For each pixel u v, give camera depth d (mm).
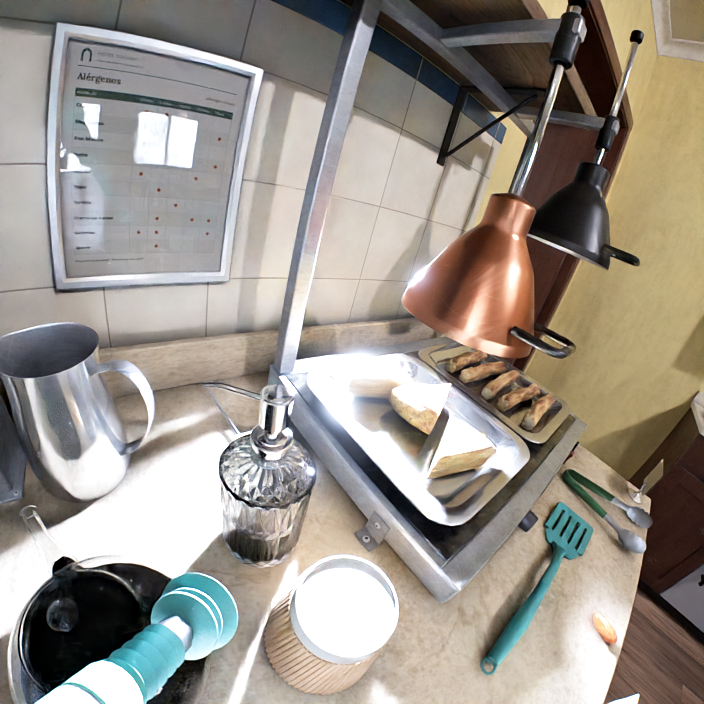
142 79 244
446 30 299
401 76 424
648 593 1081
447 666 222
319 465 415
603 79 865
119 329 386
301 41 316
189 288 426
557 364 1825
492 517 335
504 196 288
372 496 332
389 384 465
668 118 1058
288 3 275
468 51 361
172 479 328
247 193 404
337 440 389
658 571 1025
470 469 394
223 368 503
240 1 248
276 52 310
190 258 400
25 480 247
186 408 432
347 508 366
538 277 1648
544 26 216
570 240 399
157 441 366
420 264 718
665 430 1336
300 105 372
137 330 405
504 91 425
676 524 983
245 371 535
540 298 1658
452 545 289
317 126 404
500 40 265
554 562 320
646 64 951
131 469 318
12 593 159
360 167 487
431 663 223
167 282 388
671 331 1282
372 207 549
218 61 272
